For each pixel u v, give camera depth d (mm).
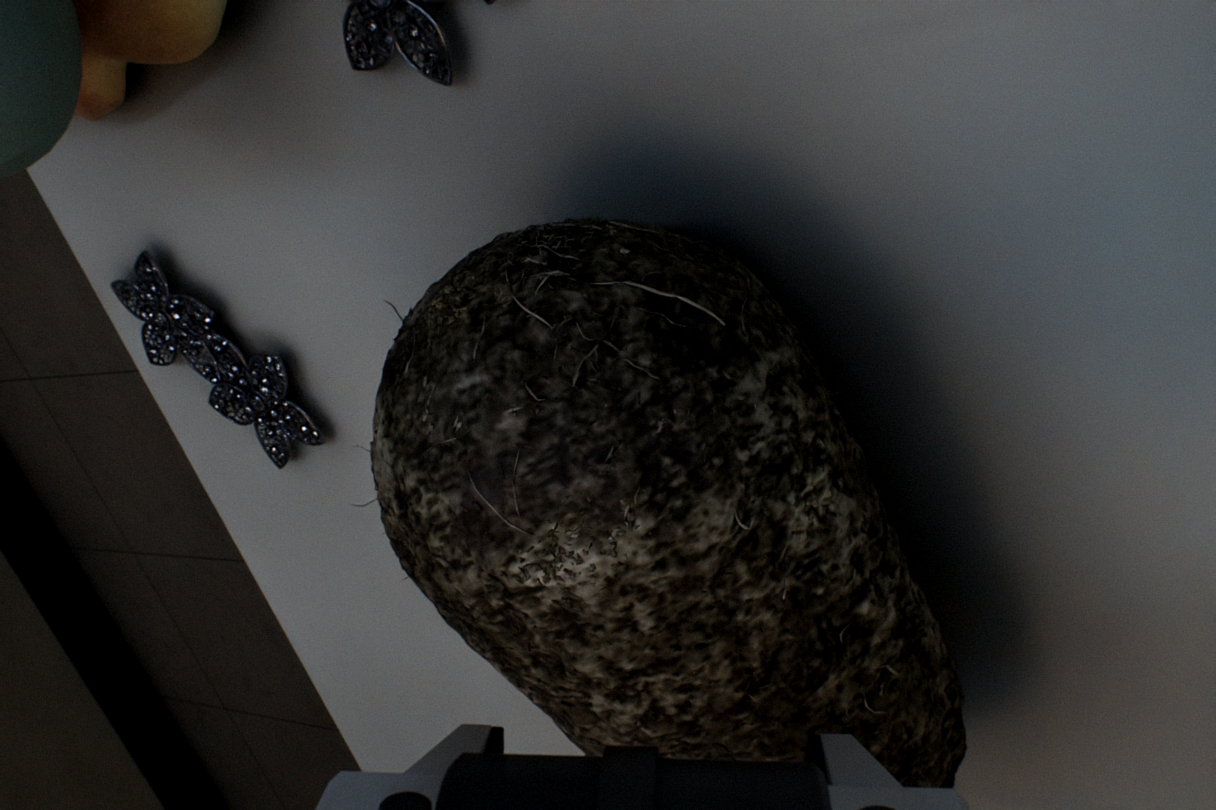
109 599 2529
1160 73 251
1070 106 263
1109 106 259
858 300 313
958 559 337
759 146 306
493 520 272
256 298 441
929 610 319
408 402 286
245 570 2185
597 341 271
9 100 310
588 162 336
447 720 515
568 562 270
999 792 372
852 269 310
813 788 141
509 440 270
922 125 282
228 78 393
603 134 329
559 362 270
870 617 294
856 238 305
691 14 298
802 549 284
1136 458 295
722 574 275
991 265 290
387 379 298
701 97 308
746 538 275
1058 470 308
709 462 269
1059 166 270
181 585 2337
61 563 2498
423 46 337
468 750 219
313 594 521
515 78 335
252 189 413
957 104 275
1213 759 326
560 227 295
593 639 280
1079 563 318
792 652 284
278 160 400
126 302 474
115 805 2566
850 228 304
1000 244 286
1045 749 354
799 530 282
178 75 404
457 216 371
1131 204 266
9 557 2428
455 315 286
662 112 316
